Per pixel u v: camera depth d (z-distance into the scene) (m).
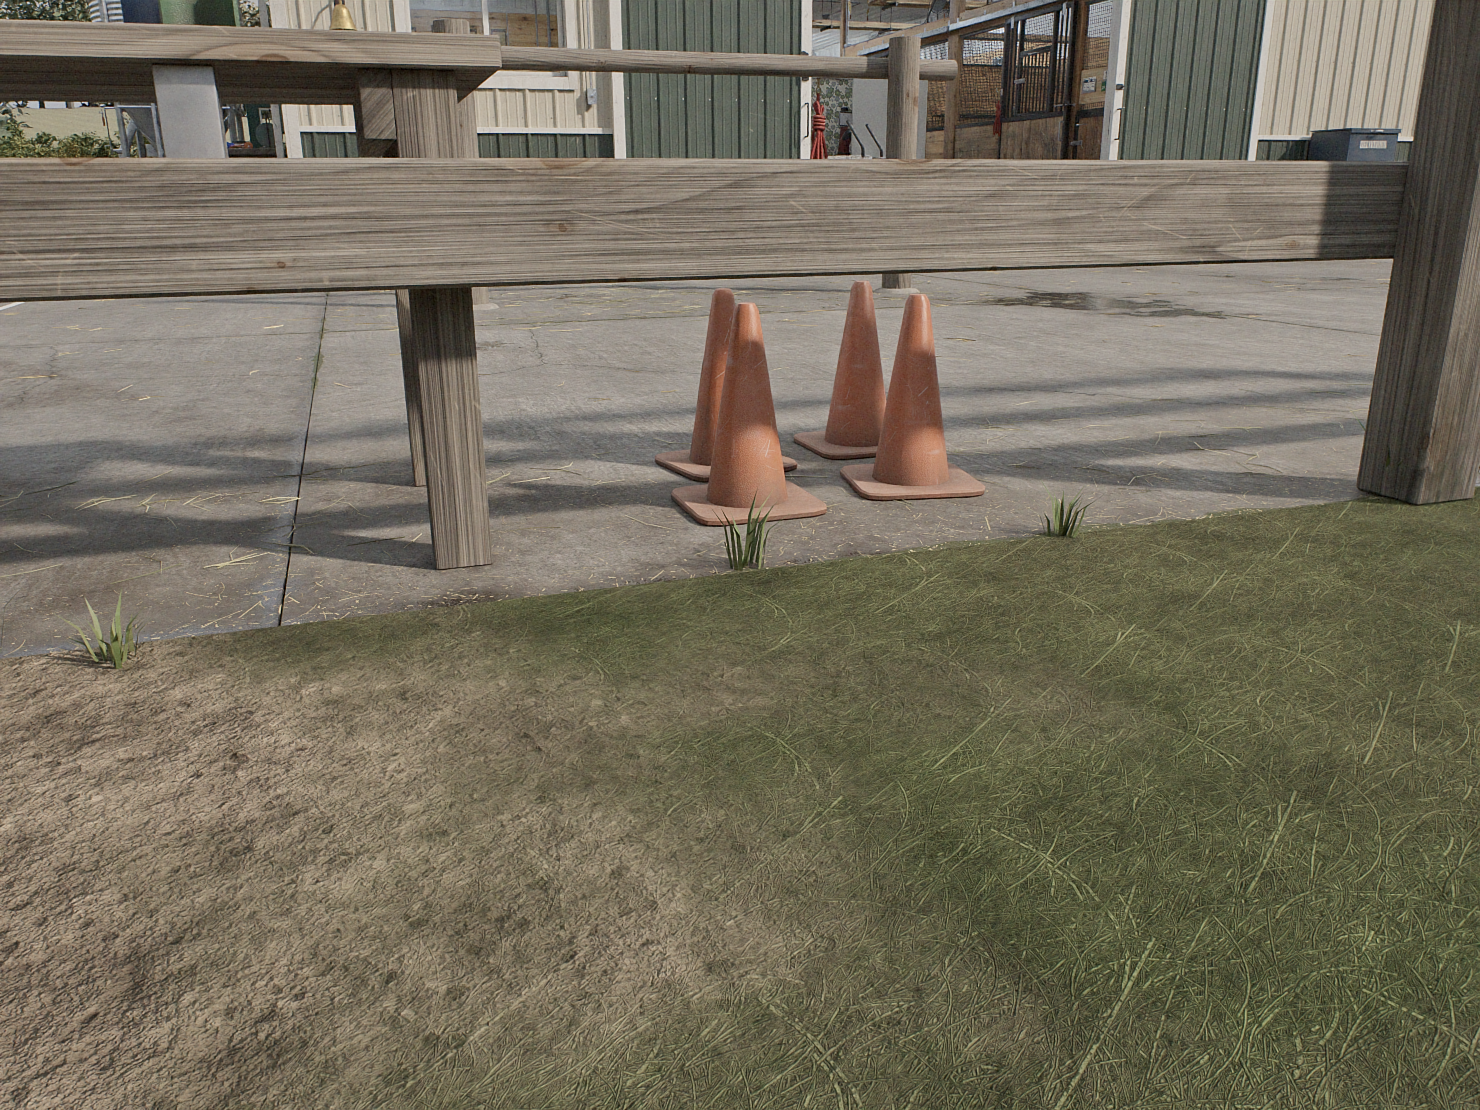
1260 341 3.467
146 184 1.111
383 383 2.829
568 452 2.044
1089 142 11.069
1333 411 2.358
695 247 1.305
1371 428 1.698
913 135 5.088
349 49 1.189
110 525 1.610
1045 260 1.456
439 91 1.246
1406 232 1.607
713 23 8.901
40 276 1.105
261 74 1.270
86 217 1.103
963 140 13.317
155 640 1.187
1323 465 1.895
